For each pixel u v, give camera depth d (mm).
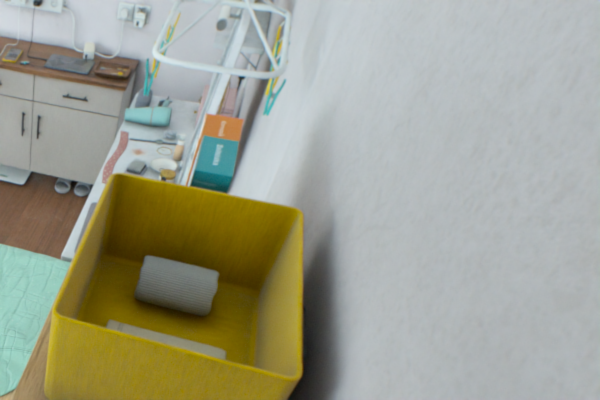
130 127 2648
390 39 618
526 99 331
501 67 369
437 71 465
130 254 737
